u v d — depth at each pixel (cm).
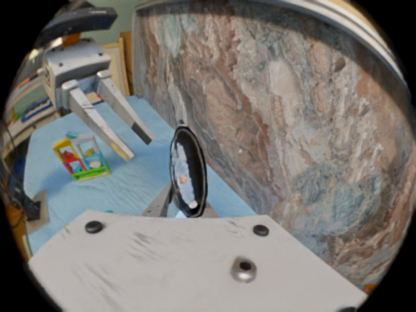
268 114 30.7
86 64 10.5
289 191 34.5
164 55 50.0
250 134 37.0
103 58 12.4
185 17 33.3
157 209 8.6
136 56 67.4
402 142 9.4
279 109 28.2
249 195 47.4
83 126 57.4
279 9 16.9
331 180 24.7
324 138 23.2
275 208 40.5
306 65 20.0
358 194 20.2
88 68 11.2
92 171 41.9
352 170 20.4
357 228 21.2
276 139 31.8
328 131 22.1
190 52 39.4
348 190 22.0
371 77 11.5
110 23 11.2
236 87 33.8
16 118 45.2
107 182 43.1
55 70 7.4
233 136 42.0
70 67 8.9
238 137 40.7
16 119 44.7
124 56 104.0
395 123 10.2
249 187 45.8
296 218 35.6
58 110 73.4
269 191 39.9
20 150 71.5
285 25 18.3
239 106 35.8
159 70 57.6
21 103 51.1
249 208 49.6
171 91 57.2
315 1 9.5
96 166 39.6
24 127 47.9
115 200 39.9
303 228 34.7
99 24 9.8
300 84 22.6
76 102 10.5
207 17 28.7
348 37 11.0
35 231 20.6
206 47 34.3
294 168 31.0
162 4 34.7
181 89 51.4
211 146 52.3
